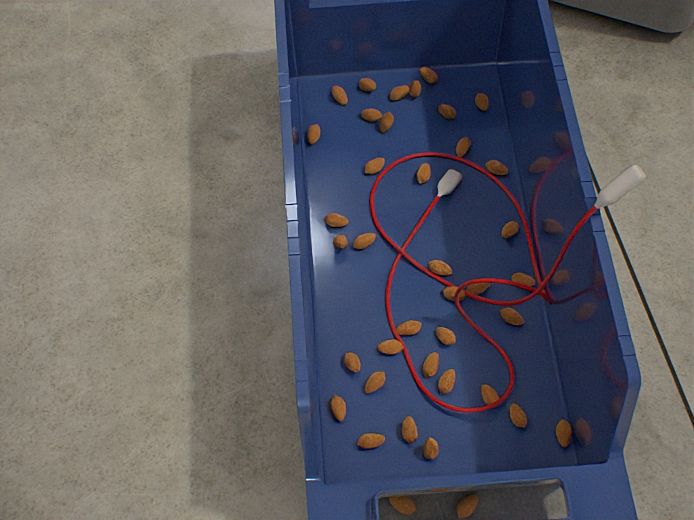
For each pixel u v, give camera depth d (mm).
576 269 753
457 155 938
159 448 807
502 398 805
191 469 797
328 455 797
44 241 911
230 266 892
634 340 843
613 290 679
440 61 994
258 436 809
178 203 928
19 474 799
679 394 817
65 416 823
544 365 831
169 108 986
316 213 915
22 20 1053
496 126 960
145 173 946
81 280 889
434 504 776
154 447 807
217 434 811
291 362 842
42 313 873
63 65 1019
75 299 879
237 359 845
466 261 884
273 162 949
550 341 842
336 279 879
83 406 827
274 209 921
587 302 730
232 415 819
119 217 922
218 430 813
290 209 721
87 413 824
